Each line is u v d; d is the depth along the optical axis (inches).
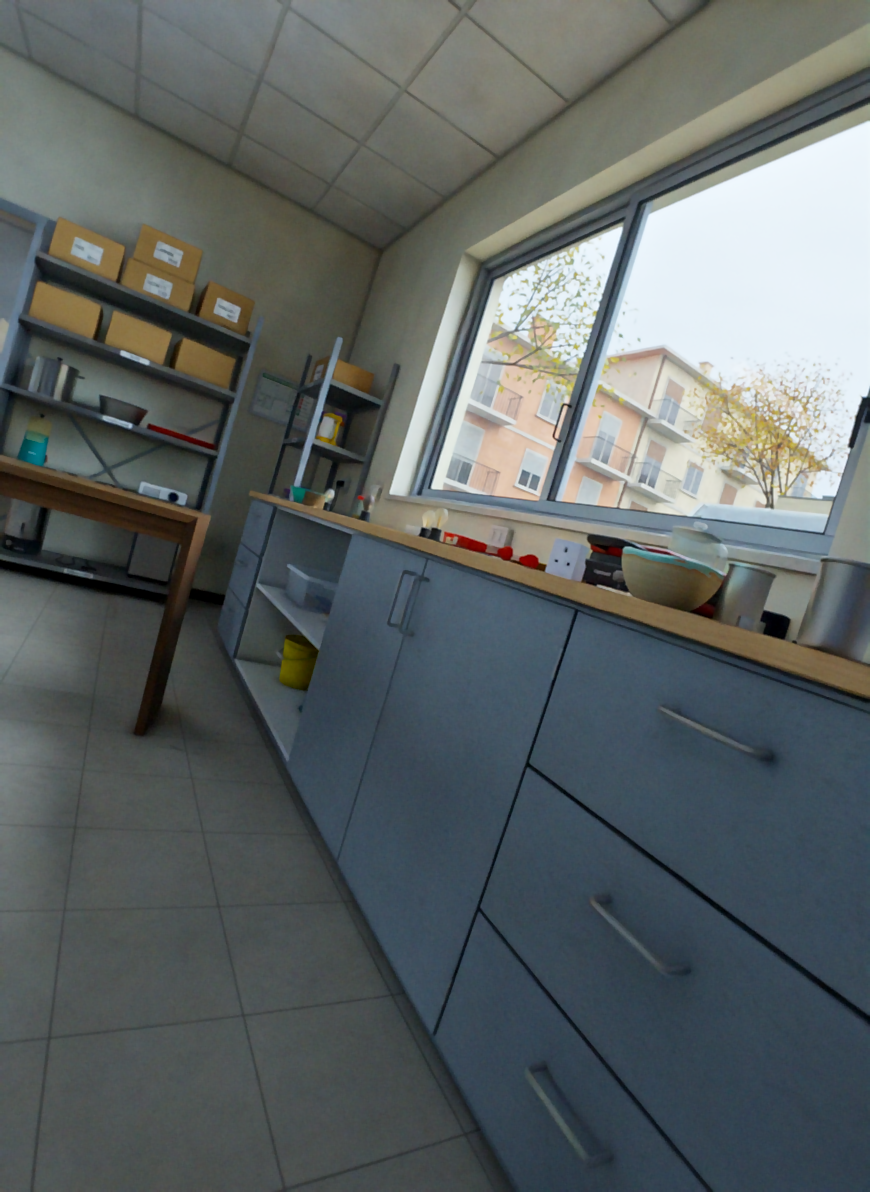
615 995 27.19
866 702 21.81
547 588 36.82
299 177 146.63
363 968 47.08
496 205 114.78
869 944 19.28
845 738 21.47
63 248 124.14
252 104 122.56
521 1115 30.11
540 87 96.67
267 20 97.93
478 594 44.62
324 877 57.99
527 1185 28.68
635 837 28.36
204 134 138.27
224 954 43.83
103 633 112.33
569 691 34.38
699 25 74.16
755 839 23.47
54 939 39.80
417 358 131.41
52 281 137.77
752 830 23.66
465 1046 34.94
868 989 18.97
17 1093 29.15
